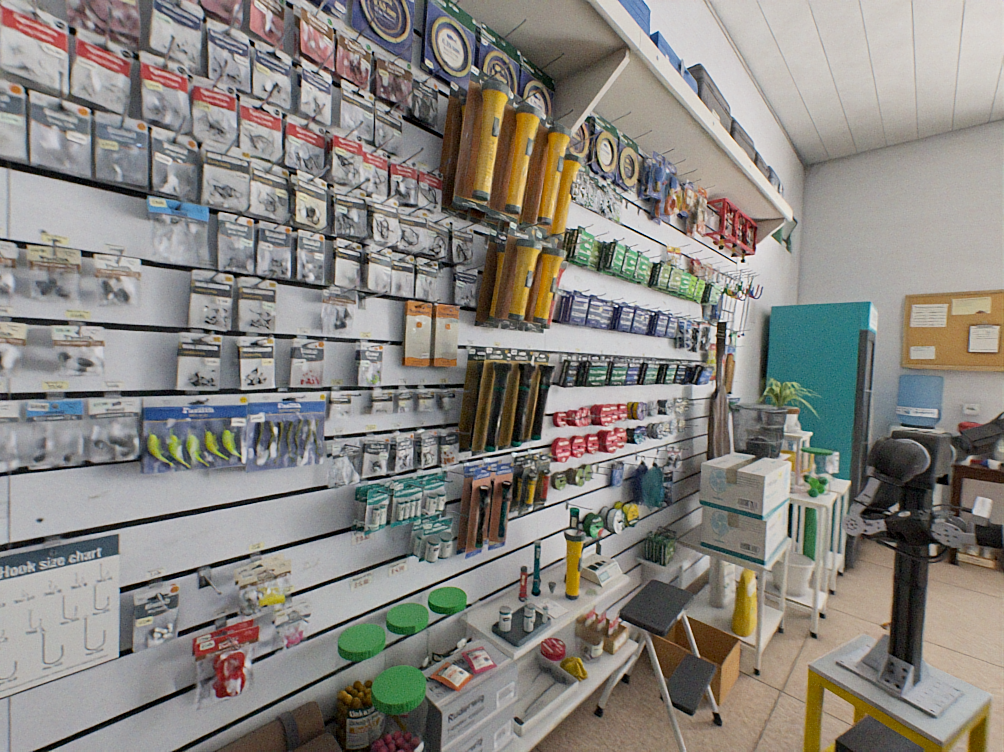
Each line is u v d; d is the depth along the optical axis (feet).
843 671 4.474
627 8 4.199
